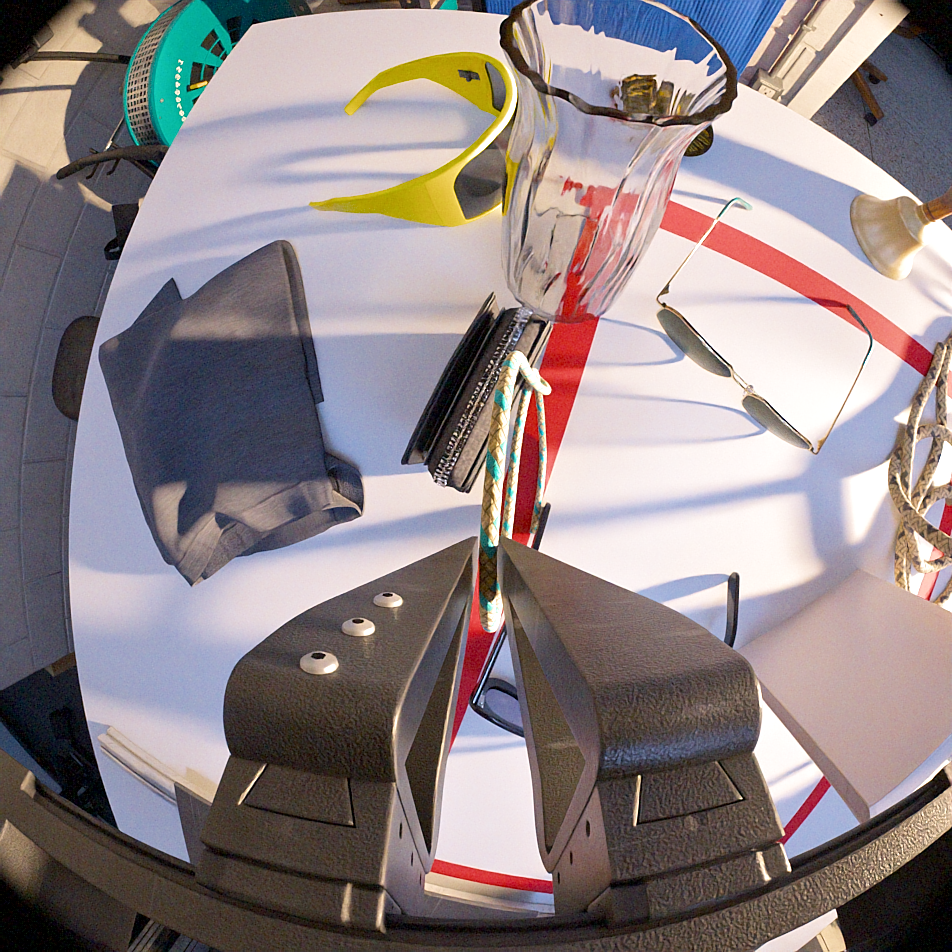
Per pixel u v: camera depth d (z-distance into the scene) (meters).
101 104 0.615
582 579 0.079
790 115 0.251
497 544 0.106
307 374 0.298
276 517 0.291
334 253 0.293
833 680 0.205
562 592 0.073
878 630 0.211
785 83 0.587
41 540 0.996
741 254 0.272
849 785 0.134
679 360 0.284
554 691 0.059
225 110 0.286
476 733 0.318
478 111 0.275
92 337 0.740
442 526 0.305
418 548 0.307
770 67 0.563
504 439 0.107
